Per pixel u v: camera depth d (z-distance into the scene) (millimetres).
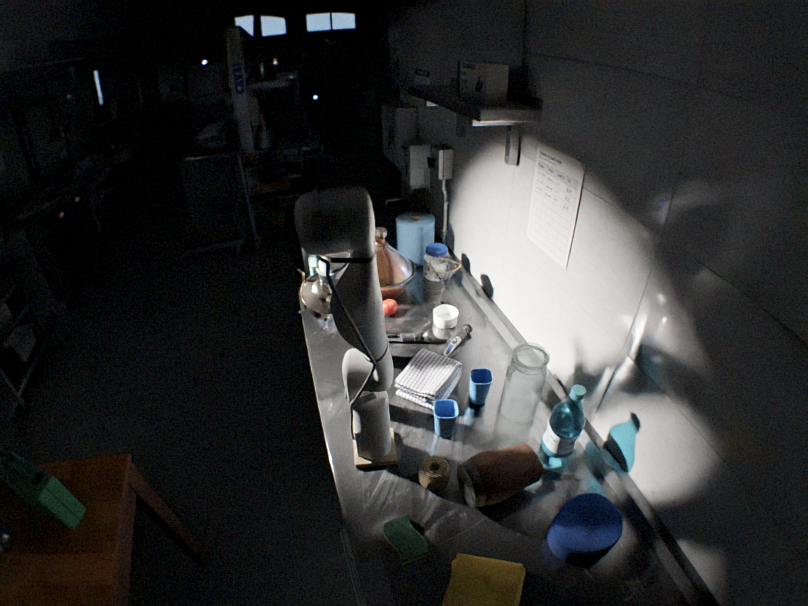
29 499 825
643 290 813
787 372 493
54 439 1964
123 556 904
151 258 3856
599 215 906
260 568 1533
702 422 687
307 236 533
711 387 660
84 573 781
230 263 3703
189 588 1409
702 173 601
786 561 467
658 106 653
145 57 6895
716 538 643
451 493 971
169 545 1563
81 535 871
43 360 2544
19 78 2815
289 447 2087
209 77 3296
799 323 465
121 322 2963
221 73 3316
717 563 633
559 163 1000
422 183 1970
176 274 3568
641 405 866
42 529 852
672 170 666
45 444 1922
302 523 1732
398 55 7955
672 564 730
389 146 2113
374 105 8571
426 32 1616
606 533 807
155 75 7204
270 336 2838
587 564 790
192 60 6754
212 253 3882
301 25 7688
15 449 1846
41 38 3067
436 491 976
